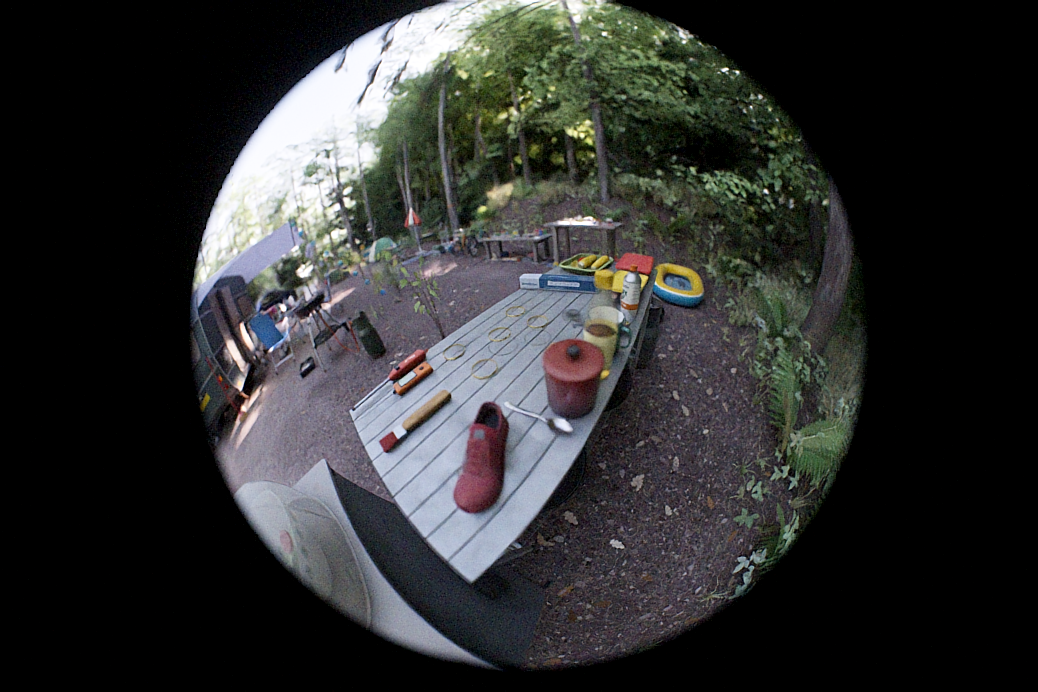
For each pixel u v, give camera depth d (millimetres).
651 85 1767
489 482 241
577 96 3364
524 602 236
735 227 2427
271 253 2085
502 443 304
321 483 195
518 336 572
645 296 689
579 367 304
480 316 688
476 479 240
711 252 2957
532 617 160
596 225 2720
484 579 281
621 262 823
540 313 660
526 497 243
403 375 480
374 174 11209
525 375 451
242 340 1343
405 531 304
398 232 13954
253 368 1649
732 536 320
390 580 101
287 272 8382
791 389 597
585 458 731
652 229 3706
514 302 743
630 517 653
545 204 5226
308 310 1482
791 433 446
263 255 1812
